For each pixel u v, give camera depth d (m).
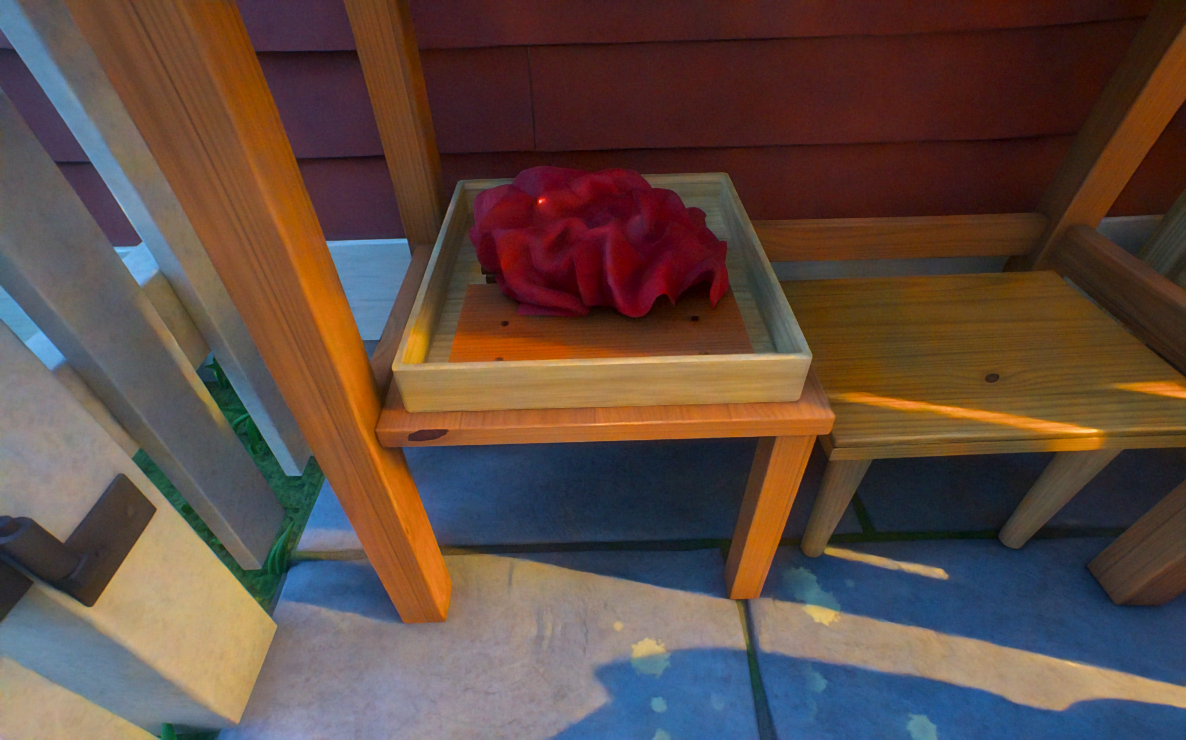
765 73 0.580
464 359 0.401
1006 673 0.515
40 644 0.377
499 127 0.608
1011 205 0.679
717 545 0.619
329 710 0.503
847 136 0.619
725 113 0.603
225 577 0.484
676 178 0.579
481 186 0.580
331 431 0.372
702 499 0.657
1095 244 0.576
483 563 0.604
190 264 0.452
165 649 0.417
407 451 0.719
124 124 0.395
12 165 0.321
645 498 0.660
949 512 0.637
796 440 0.409
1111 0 0.545
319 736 0.489
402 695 0.511
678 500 0.657
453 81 0.580
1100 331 0.518
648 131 0.612
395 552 0.470
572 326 0.425
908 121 0.611
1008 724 0.485
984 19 0.549
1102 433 0.434
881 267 0.722
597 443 0.722
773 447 0.415
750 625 0.553
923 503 0.646
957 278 0.586
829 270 0.723
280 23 0.540
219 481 0.479
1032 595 0.567
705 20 0.544
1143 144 0.551
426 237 0.600
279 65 0.569
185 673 0.436
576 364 0.371
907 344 0.511
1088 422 0.439
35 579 0.327
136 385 0.396
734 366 0.374
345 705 0.506
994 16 0.548
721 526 0.630
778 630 0.545
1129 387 0.466
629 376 0.378
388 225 0.680
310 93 0.585
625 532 0.628
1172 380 0.470
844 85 0.588
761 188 0.661
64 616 0.354
